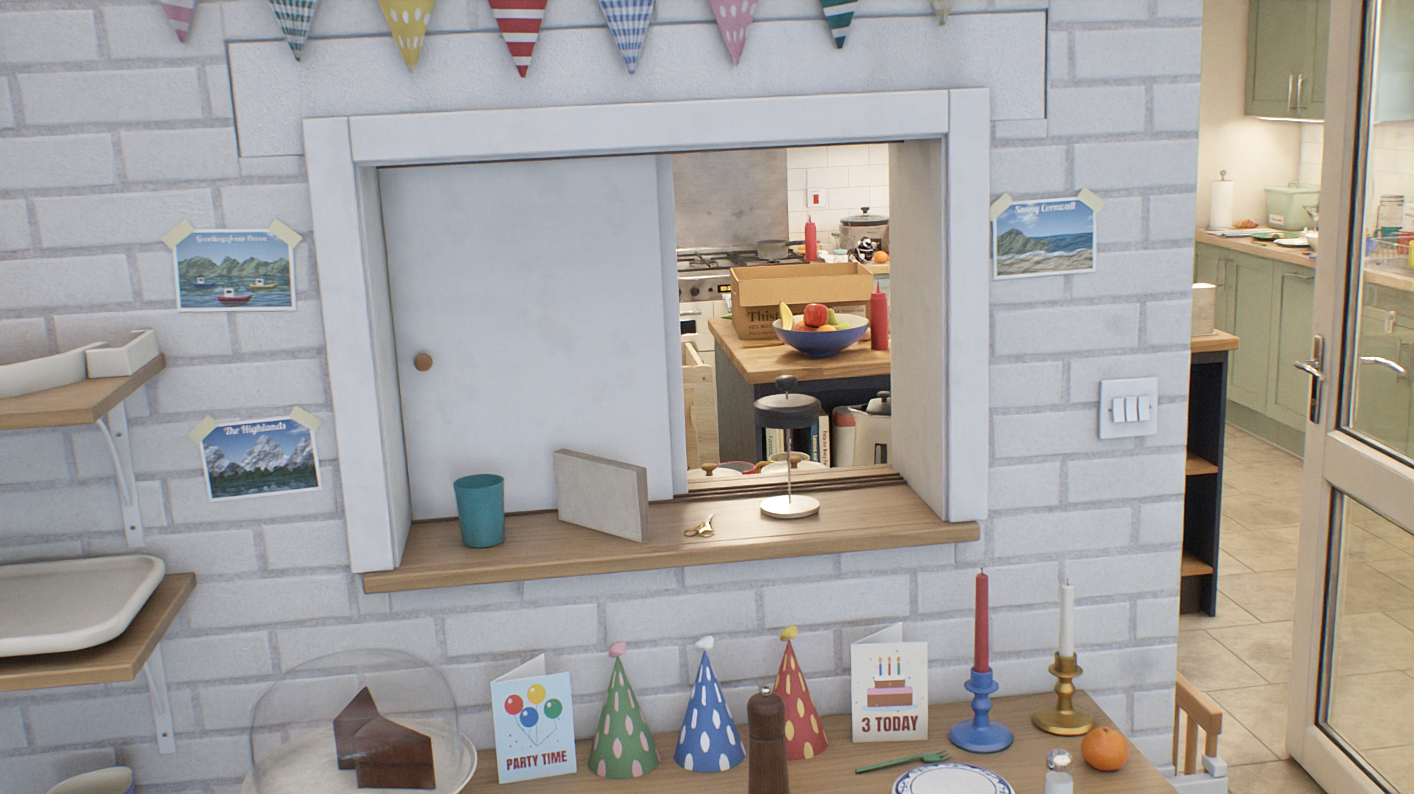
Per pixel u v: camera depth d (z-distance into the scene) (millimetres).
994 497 1916
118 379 1557
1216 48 6414
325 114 1677
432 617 1846
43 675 1483
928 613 1945
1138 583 1980
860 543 1873
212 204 1684
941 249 1826
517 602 1858
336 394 1742
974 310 1833
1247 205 6615
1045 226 1833
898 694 1851
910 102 1757
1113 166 1829
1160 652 2011
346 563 1810
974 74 1776
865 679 1846
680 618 1892
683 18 1709
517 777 1801
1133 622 1995
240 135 1669
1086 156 1821
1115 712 2023
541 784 1792
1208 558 4219
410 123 1678
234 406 1743
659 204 1971
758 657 1922
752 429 3946
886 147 6298
